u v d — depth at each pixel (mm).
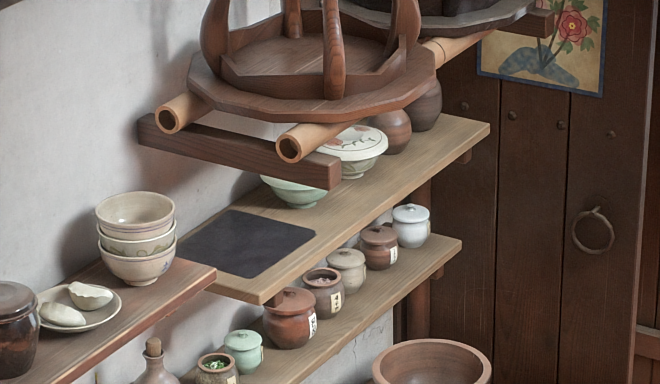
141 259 3086
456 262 4194
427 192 4140
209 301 3590
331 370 4116
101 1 3082
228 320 3666
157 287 3143
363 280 3825
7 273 3044
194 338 3576
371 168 3686
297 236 3429
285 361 3598
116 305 3035
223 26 3164
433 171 3698
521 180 4016
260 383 3529
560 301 4104
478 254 4155
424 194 4137
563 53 3832
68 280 3171
